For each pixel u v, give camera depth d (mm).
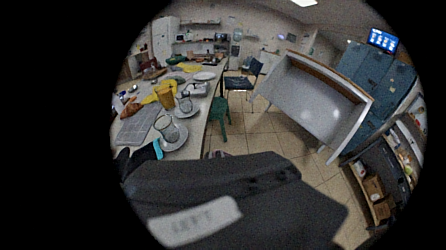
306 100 1203
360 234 503
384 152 675
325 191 961
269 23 2088
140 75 1240
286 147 1289
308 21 1900
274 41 2619
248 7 1554
